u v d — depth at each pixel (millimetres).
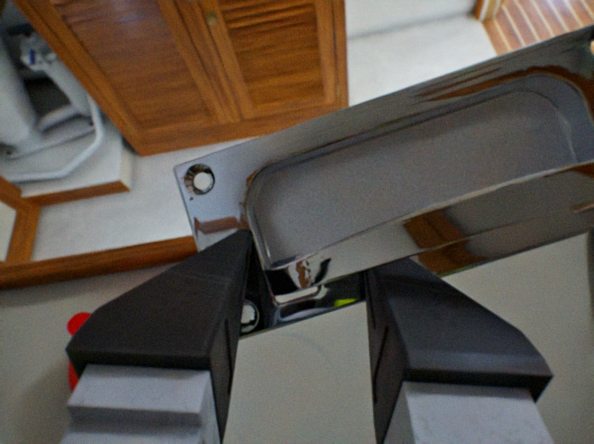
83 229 1429
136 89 1248
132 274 306
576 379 234
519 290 260
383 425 86
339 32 1137
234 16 1061
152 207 1427
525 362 73
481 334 80
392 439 79
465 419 68
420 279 101
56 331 294
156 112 1341
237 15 1060
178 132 1431
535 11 1568
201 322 80
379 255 98
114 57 1134
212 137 1475
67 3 991
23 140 1450
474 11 1595
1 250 1295
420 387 72
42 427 266
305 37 1141
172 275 98
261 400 254
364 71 1561
